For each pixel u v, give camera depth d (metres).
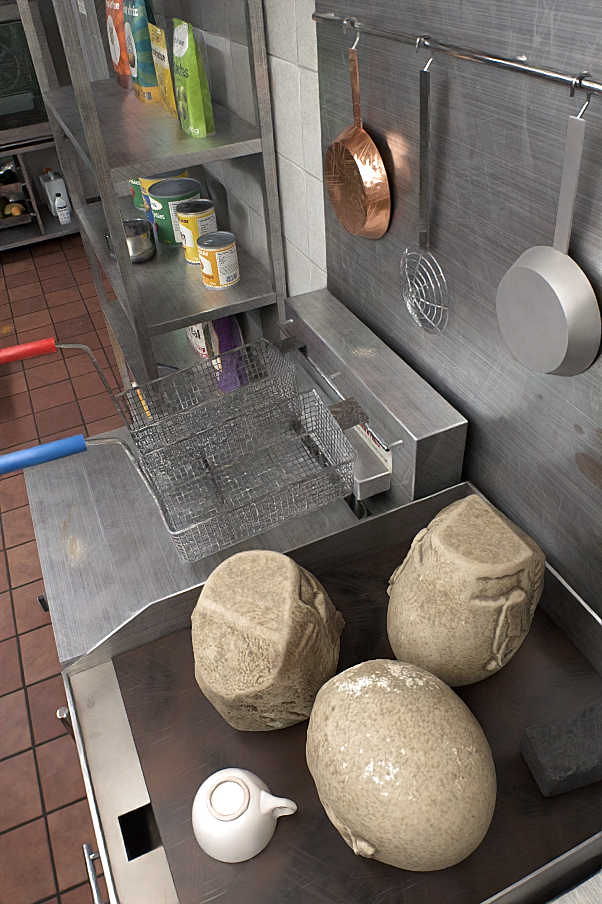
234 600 0.781
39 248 4.512
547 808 0.805
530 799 0.815
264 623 0.757
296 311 1.377
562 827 0.787
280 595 0.779
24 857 1.616
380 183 1.077
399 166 1.043
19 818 1.690
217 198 2.064
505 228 0.858
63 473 1.343
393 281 1.186
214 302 1.681
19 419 3.020
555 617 1.003
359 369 1.201
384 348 1.248
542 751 0.802
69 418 2.999
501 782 0.834
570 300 0.745
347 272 1.353
